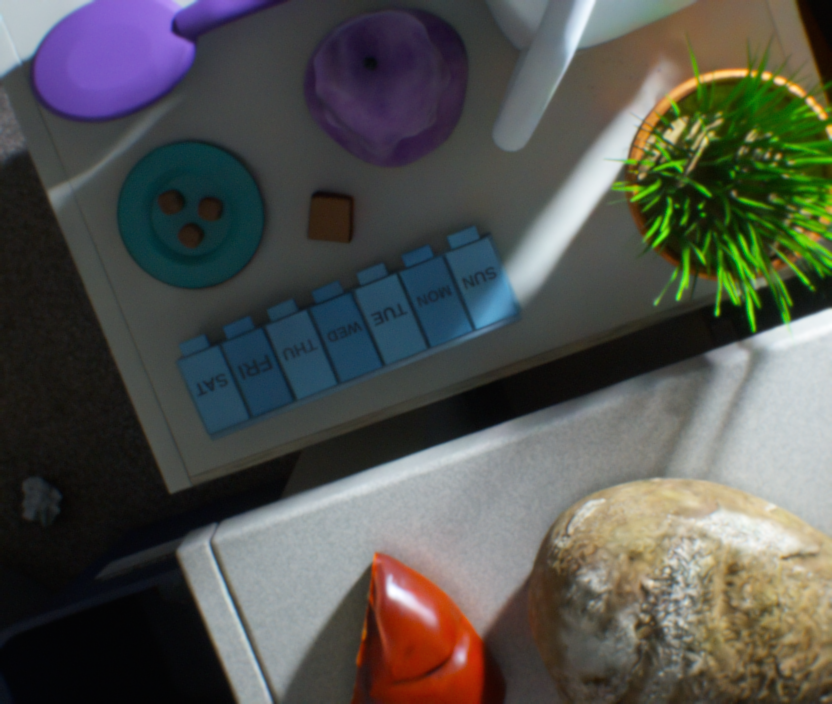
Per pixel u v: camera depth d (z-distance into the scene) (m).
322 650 0.752
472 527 0.736
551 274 0.810
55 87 0.769
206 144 0.796
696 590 0.661
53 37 0.765
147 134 0.805
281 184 0.807
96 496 1.702
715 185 0.712
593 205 0.802
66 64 0.766
